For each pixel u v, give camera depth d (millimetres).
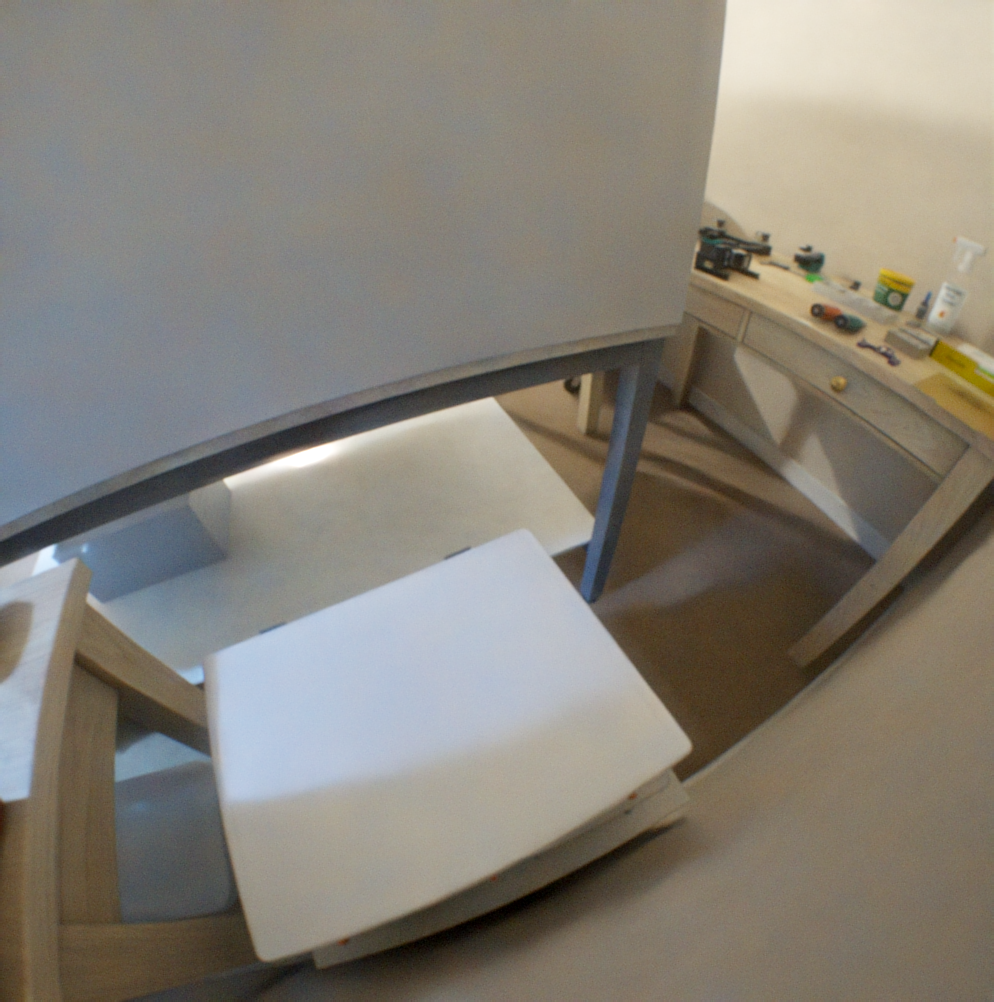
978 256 590
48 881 144
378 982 230
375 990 208
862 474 1122
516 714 315
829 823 132
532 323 470
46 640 251
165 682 422
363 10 202
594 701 319
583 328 502
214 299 313
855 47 569
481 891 348
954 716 122
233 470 449
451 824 258
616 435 730
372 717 315
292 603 865
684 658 981
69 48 131
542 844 245
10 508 318
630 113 330
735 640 1002
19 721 201
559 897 328
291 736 301
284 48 202
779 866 127
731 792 370
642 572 1172
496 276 413
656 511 1333
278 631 368
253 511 1069
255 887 218
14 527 336
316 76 227
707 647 996
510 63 267
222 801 258
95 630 330
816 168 864
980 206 533
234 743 293
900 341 587
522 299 444
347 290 363
